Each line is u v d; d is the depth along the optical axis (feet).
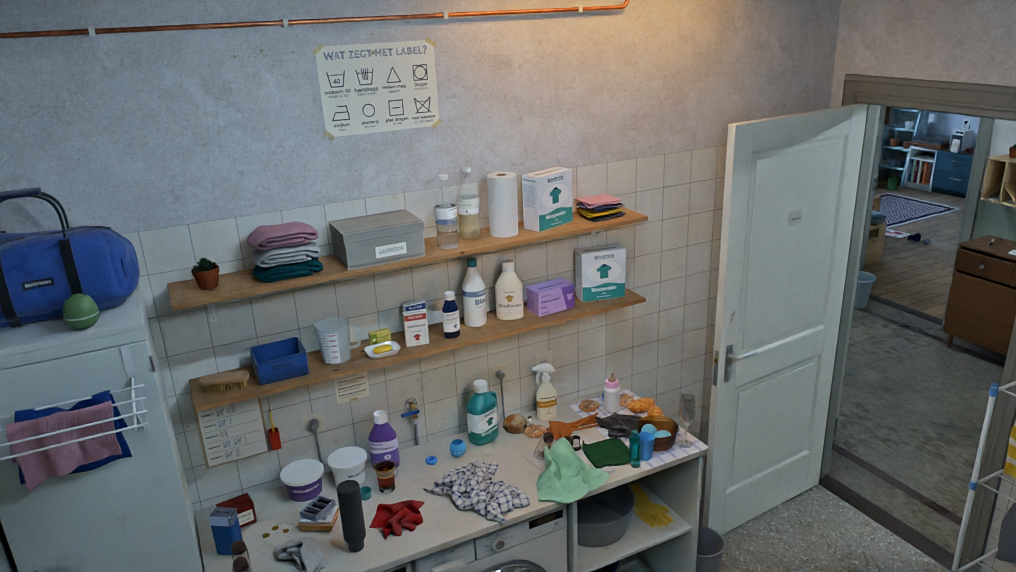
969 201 18.678
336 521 8.717
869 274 21.437
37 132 7.242
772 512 13.134
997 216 18.175
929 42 10.293
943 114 33.222
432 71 8.832
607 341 11.360
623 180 10.576
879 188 34.008
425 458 9.861
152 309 8.225
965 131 31.636
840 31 11.518
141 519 7.396
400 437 10.200
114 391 6.649
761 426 12.308
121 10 7.248
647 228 11.039
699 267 11.755
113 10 7.219
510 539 8.976
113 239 6.933
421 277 9.600
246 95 7.992
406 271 9.478
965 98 9.958
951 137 32.157
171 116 7.728
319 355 9.106
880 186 34.343
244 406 9.031
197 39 7.620
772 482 12.943
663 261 11.378
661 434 9.790
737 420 11.907
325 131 8.480
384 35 8.456
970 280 17.798
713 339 12.397
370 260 8.477
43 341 6.528
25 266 6.578
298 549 8.022
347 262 8.361
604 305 10.254
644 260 11.201
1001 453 10.482
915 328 19.969
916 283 22.988
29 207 7.403
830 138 11.104
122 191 7.734
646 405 10.639
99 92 7.374
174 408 8.671
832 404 13.419
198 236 8.210
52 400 6.687
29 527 6.933
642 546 10.105
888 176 35.997
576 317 9.991
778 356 11.963
